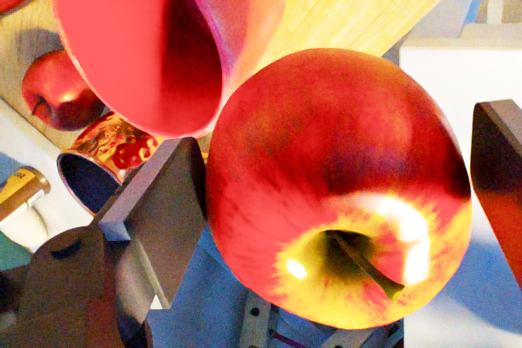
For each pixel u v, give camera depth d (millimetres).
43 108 366
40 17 375
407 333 452
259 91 85
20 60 435
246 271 91
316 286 90
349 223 80
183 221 92
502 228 77
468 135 277
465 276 358
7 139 533
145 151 313
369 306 88
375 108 77
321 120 76
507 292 346
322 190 75
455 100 267
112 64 244
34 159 530
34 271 63
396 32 233
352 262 87
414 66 266
